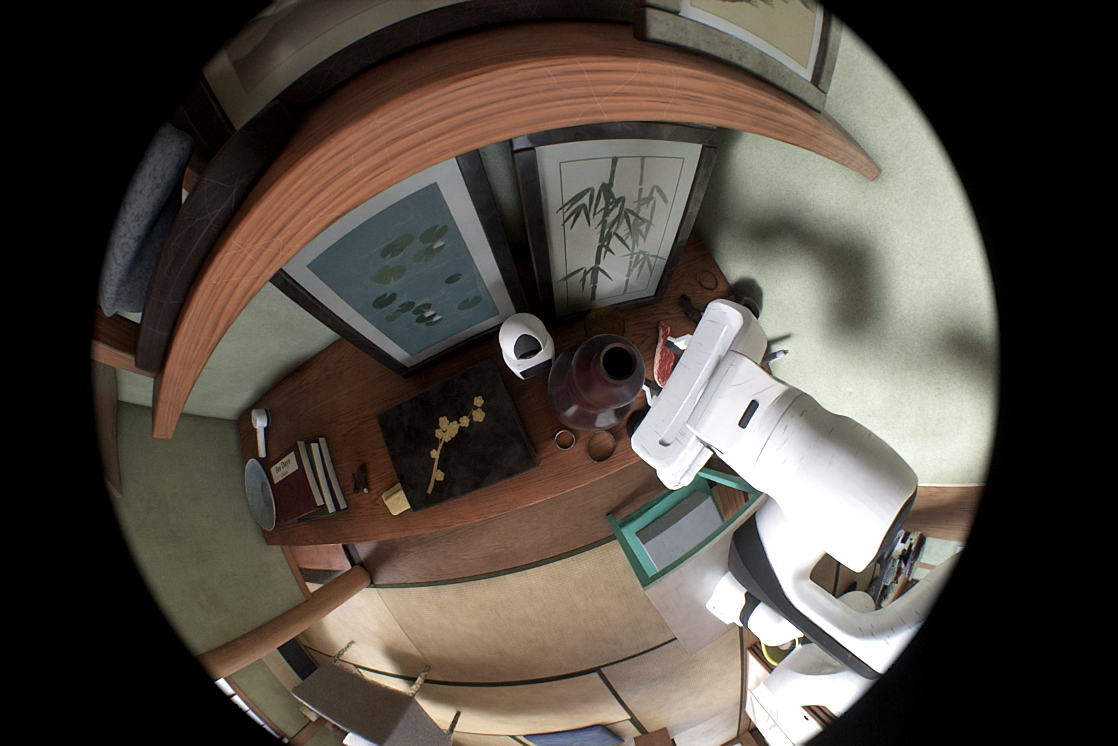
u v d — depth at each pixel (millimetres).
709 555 403
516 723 558
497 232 317
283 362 493
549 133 187
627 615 798
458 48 50
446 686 671
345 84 67
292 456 413
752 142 259
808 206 231
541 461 482
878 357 182
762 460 130
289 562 495
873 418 201
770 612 206
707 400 147
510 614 827
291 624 286
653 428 263
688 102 54
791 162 210
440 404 444
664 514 765
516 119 55
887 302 141
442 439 431
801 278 320
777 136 65
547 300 441
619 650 742
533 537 912
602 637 773
